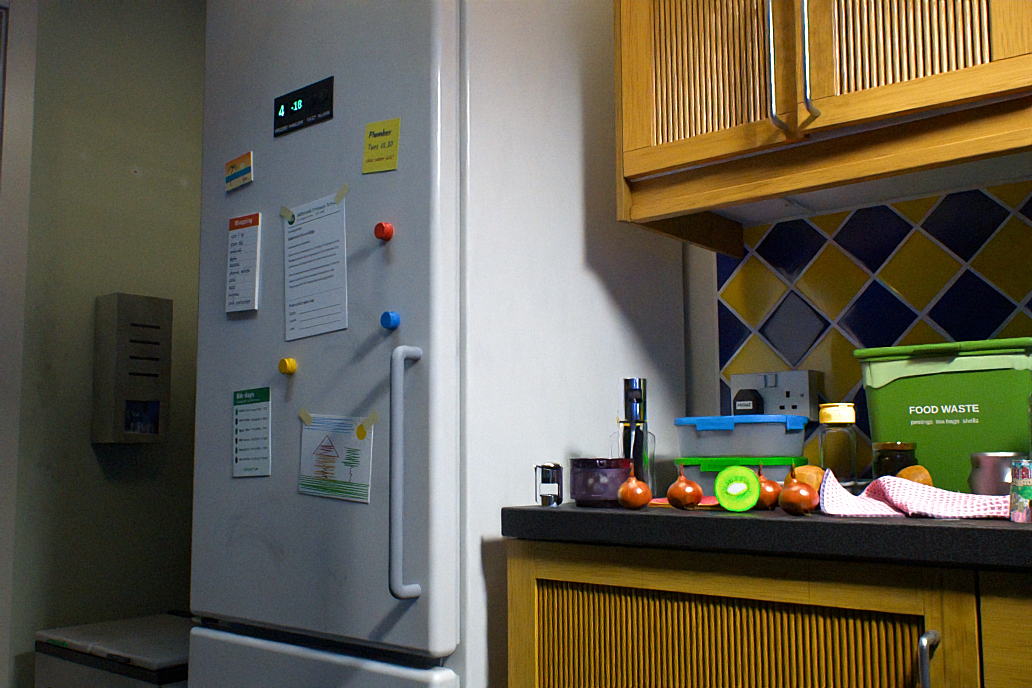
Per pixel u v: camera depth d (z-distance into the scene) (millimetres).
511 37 1515
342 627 1427
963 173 1496
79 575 2397
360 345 1447
